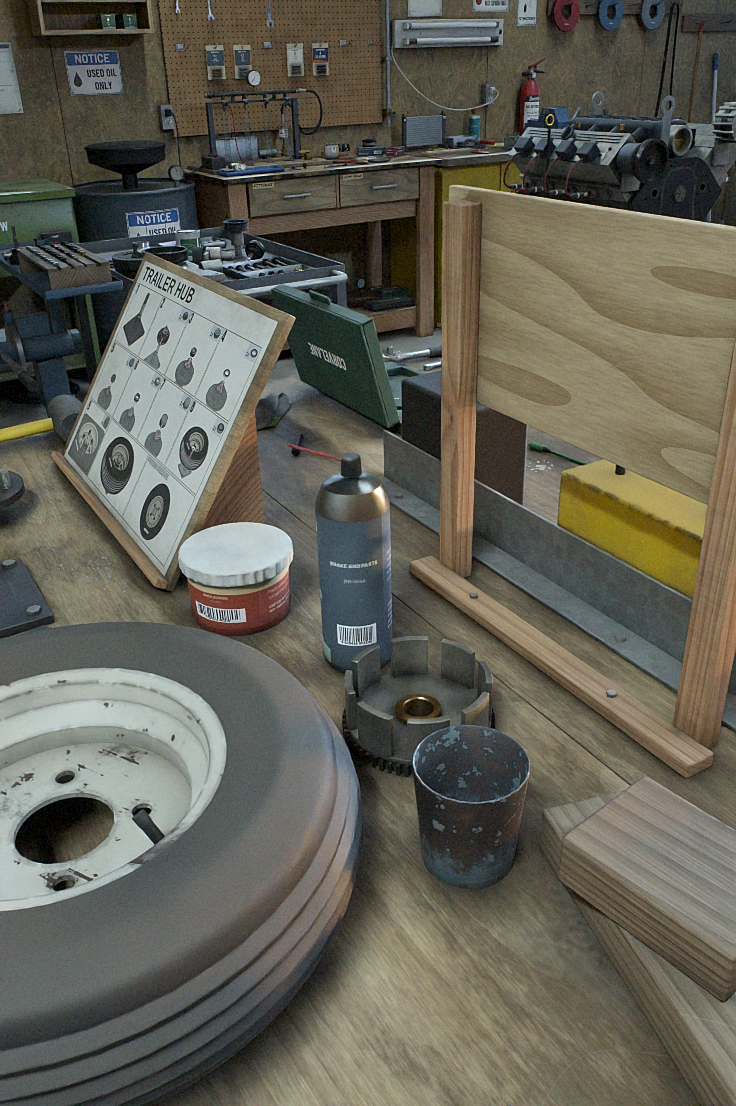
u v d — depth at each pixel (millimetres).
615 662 874
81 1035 451
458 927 614
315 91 4812
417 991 573
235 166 4285
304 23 4648
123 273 2697
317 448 1375
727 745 766
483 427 1082
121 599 1004
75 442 1317
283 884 516
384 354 1732
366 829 695
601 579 933
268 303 4731
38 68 4153
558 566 988
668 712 806
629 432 760
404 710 798
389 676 841
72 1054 447
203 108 4561
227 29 4474
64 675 691
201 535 966
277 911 512
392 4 4861
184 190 4155
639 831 583
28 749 682
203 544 948
